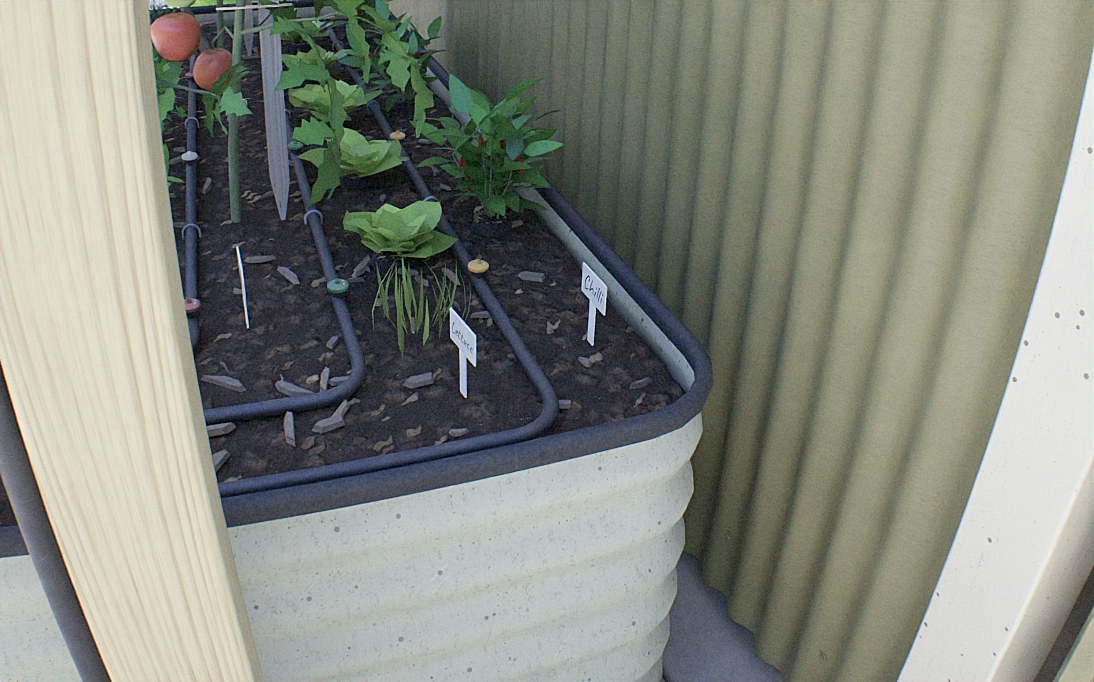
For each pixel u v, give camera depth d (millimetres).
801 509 991
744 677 1115
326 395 809
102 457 410
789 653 1047
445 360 904
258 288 1014
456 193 1295
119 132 364
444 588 721
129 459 417
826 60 890
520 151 1129
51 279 372
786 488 1041
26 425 389
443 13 2347
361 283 1039
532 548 752
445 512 695
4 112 341
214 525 453
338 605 686
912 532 816
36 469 399
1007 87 669
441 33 2370
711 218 1155
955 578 736
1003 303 708
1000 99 680
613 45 1370
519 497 719
